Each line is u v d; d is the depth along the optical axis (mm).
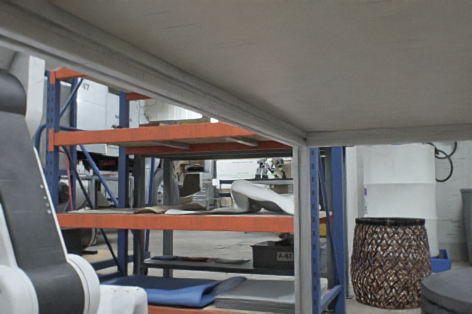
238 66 685
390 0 453
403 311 2394
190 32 540
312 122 1232
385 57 644
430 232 3732
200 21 505
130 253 3345
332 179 2352
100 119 6946
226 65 679
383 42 580
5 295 776
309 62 666
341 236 2318
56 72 2289
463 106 1016
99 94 6943
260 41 573
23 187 913
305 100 939
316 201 1790
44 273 853
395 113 1100
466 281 1764
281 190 14925
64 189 3431
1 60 1015
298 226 1419
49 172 2262
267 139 2443
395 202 3731
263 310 1917
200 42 575
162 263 2781
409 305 2445
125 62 582
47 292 831
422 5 466
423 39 569
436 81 785
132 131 2110
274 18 498
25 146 964
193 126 2001
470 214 3784
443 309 1619
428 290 1748
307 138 1437
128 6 464
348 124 1272
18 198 891
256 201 2147
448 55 637
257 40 569
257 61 660
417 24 518
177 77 686
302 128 1344
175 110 16515
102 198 6918
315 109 1041
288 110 1051
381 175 3807
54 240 918
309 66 687
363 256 2543
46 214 930
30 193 921
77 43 487
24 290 795
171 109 16576
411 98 926
